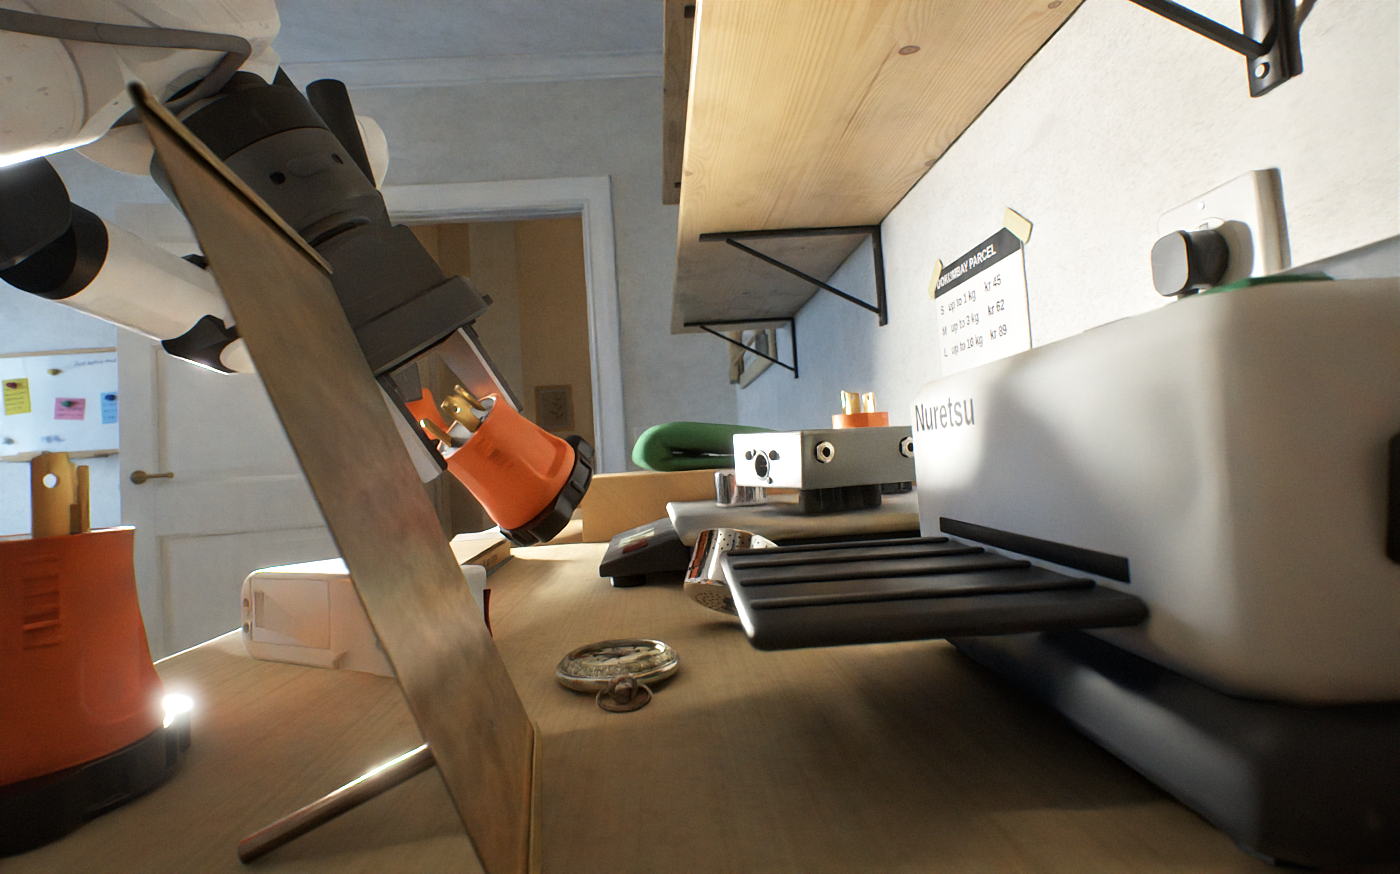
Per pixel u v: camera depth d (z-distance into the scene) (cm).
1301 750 12.0
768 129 73.2
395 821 16.9
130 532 20.7
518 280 472.5
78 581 18.9
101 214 302.3
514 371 469.1
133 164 39.0
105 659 19.4
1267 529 12.3
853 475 47.3
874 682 24.6
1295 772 11.9
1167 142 47.6
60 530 19.4
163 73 31.6
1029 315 66.3
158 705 20.5
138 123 35.2
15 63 26.7
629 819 16.2
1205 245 42.3
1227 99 42.6
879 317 107.0
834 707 22.5
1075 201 58.2
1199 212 44.1
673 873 14.0
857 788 17.0
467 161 309.9
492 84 312.2
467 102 311.3
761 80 63.5
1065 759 17.8
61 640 18.3
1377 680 12.2
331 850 15.7
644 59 311.6
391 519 15.6
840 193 92.7
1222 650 12.7
